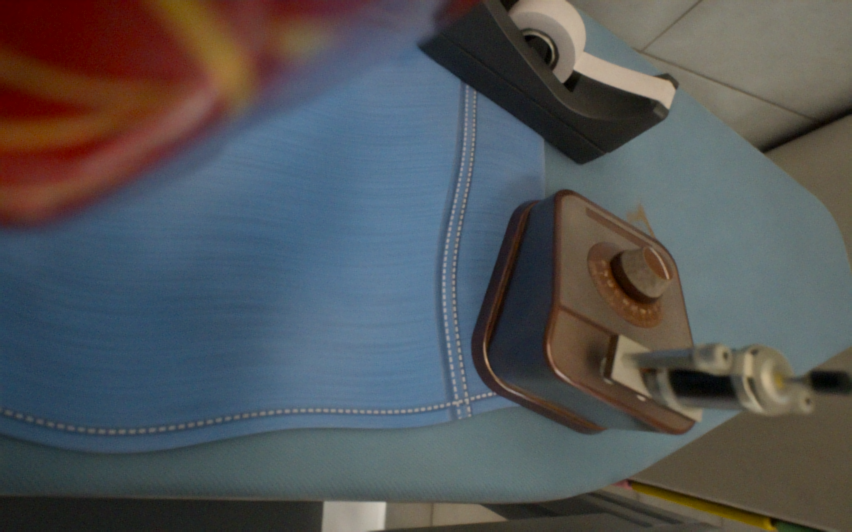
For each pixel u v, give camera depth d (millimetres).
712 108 520
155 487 191
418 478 226
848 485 434
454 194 278
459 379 244
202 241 221
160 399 196
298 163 249
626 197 330
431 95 293
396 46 64
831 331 366
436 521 1016
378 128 272
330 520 814
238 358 210
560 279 217
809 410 156
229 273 221
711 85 484
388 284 247
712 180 368
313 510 721
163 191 221
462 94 302
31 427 178
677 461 609
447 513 1029
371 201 257
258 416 207
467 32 269
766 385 147
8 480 176
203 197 227
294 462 209
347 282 239
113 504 639
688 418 193
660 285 220
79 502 627
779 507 486
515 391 245
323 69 50
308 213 243
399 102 283
